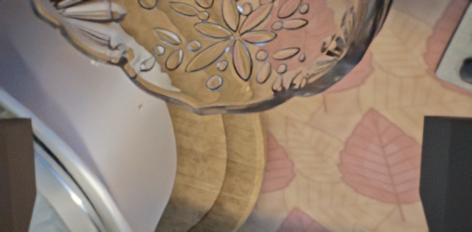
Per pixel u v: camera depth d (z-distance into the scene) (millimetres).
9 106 336
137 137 397
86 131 374
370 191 432
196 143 438
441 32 371
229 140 430
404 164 416
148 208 409
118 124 388
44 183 347
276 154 438
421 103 394
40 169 344
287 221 461
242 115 419
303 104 415
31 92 363
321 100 411
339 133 418
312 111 416
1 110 391
